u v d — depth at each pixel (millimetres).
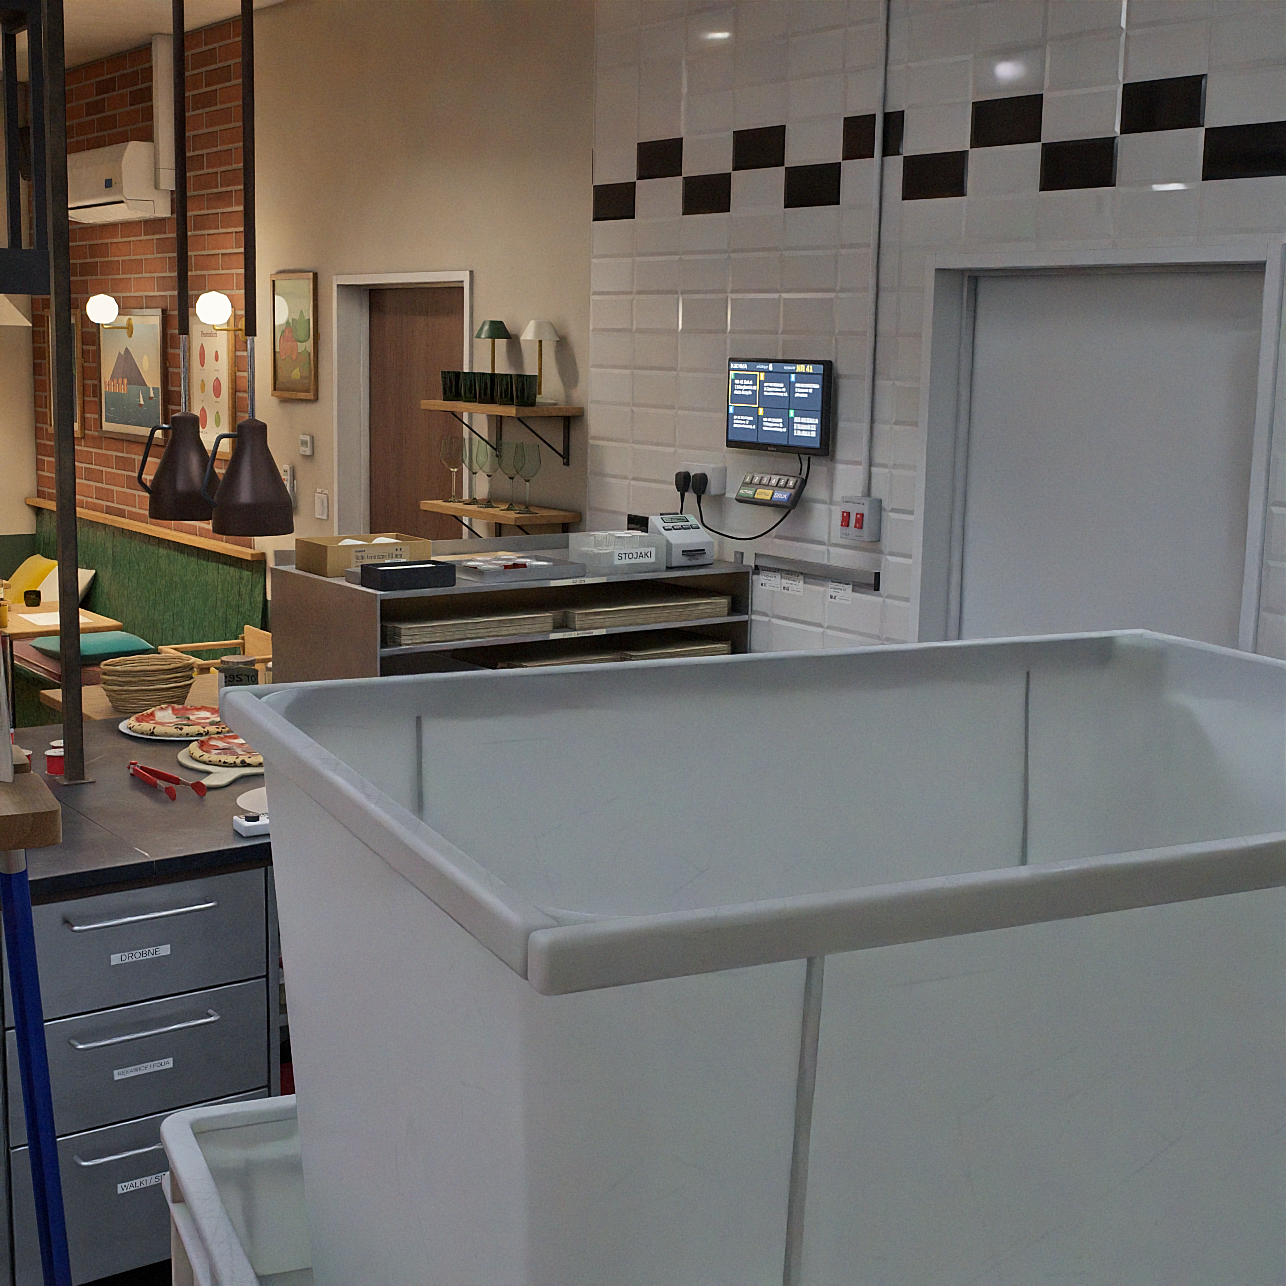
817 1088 486
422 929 542
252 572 6934
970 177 3880
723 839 828
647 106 4758
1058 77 3669
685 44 4612
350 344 6254
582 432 5114
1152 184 3508
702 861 824
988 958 502
